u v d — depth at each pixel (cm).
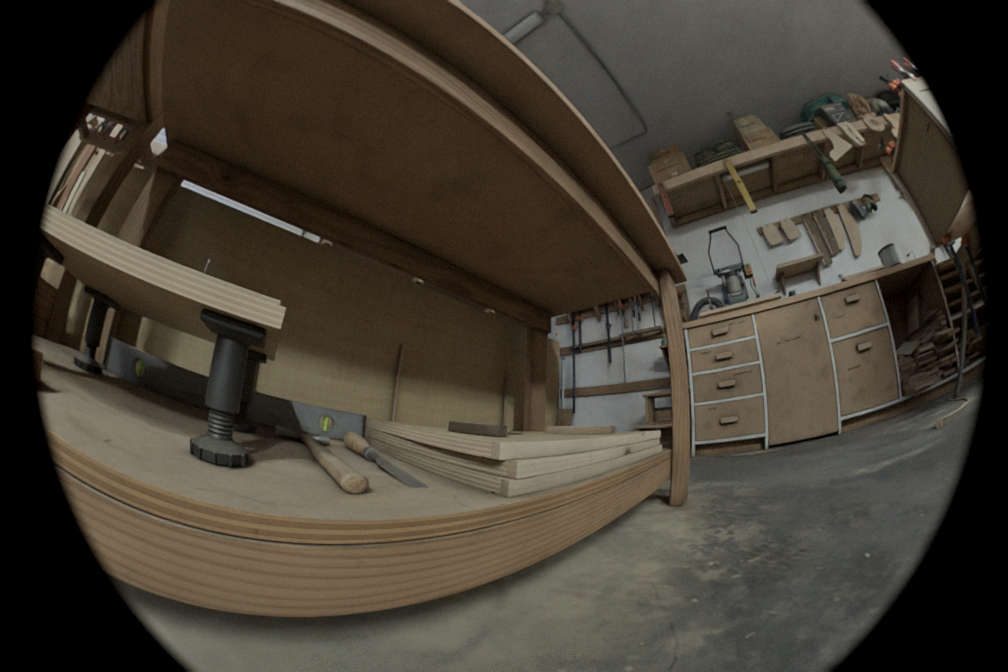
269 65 22.9
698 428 145.7
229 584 5.7
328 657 8.2
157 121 19.7
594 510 32.6
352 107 35.9
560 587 26.8
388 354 79.1
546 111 38.8
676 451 62.8
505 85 34.6
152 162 26.0
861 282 81.6
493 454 27.6
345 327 70.9
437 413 87.1
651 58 151.2
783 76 110.9
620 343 272.9
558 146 45.6
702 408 148.1
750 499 46.3
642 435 54.6
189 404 28.0
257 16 13.5
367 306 76.7
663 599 19.8
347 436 41.1
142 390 18.5
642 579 25.9
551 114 39.3
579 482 32.9
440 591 15.5
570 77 184.5
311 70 27.0
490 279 95.0
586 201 51.3
